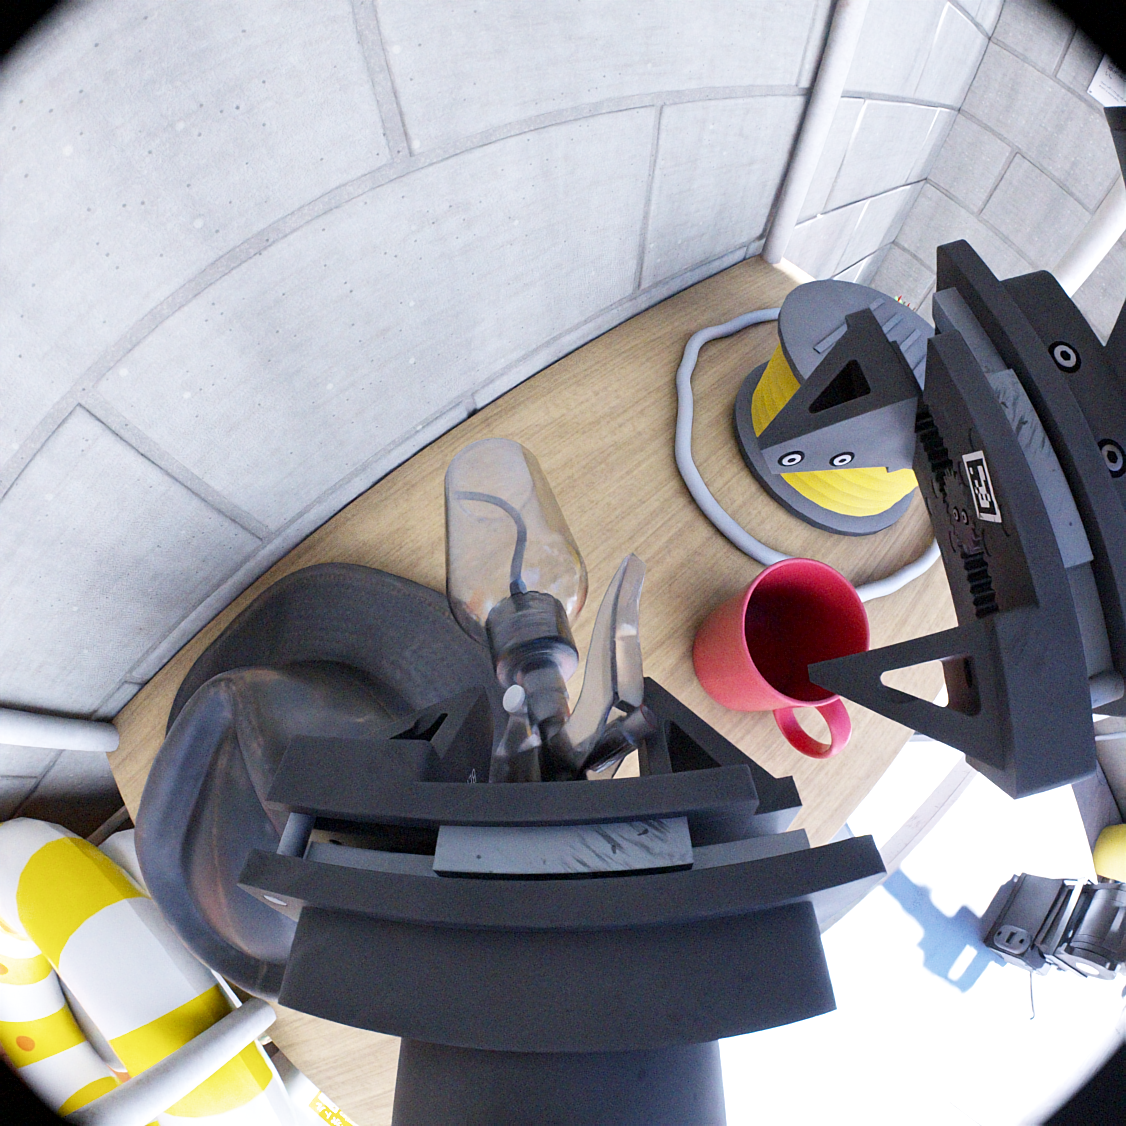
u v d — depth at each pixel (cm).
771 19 17.5
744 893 5.0
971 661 6.2
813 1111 20.5
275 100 11.1
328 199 17.1
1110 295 38.7
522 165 21.9
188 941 14.5
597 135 22.5
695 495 34.5
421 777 7.3
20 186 5.6
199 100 8.8
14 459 12.8
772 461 11.9
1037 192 40.0
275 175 14.1
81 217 8.8
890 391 9.3
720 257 44.1
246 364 20.9
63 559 18.3
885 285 89.1
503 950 5.0
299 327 21.6
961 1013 22.2
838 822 26.5
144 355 15.8
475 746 10.8
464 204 22.1
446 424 37.8
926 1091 18.1
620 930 5.1
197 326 17.0
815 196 43.6
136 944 17.6
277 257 17.5
